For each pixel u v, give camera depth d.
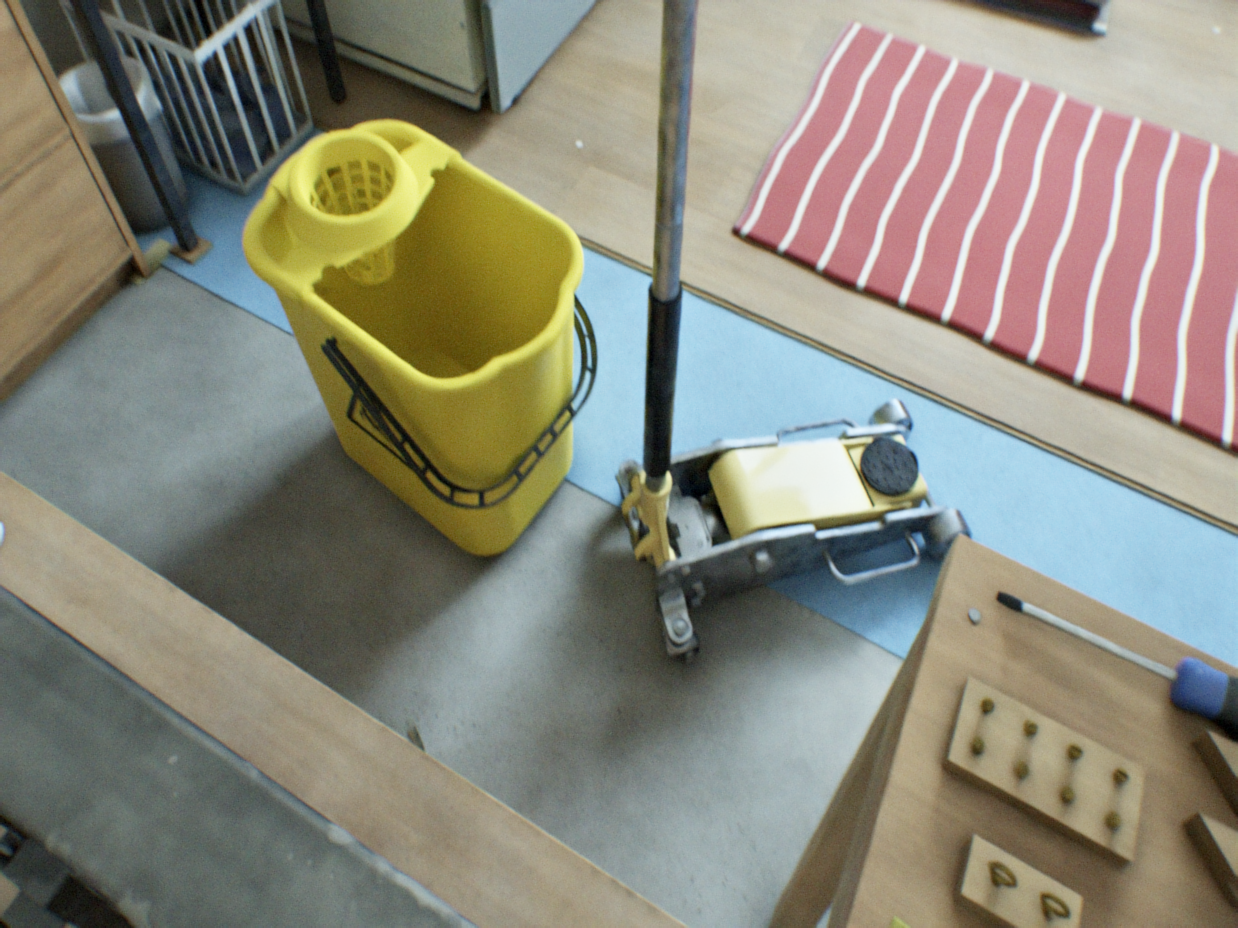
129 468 1.584
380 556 1.494
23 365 1.674
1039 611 0.561
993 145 2.054
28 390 1.676
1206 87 2.185
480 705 1.360
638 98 2.146
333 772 0.850
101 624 0.929
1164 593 1.465
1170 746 0.527
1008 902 0.468
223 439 1.619
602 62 2.222
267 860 0.341
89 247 1.685
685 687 1.377
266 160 2.006
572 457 1.600
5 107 1.461
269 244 1.312
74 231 1.646
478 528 1.411
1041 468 1.594
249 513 1.537
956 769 0.513
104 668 0.382
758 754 1.323
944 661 0.554
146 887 0.336
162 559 1.489
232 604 1.446
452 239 1.468
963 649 0.558
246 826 0.348
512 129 2.080
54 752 0.363
